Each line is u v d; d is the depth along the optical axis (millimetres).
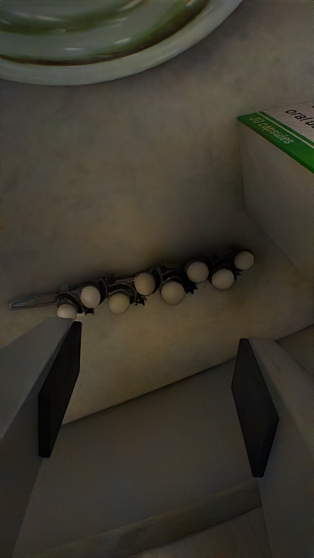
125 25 103
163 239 157
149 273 153
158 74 125
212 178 148
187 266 154
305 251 119
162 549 96
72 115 126
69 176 136
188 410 191
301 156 107
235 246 166
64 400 88
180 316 178
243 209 157
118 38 102
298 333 204
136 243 155
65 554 109
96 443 191
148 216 151
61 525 165
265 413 74
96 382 188
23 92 119
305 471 58
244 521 96
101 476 178
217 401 190
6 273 150
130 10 103
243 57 127
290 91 136
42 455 76
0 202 136
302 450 60
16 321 161
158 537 107
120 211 147
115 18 103
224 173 148
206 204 153
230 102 134
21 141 127
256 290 180
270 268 175
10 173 131
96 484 176
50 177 135
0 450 53
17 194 136
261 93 135
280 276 179
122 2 102
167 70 125
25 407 65
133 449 184
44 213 141
